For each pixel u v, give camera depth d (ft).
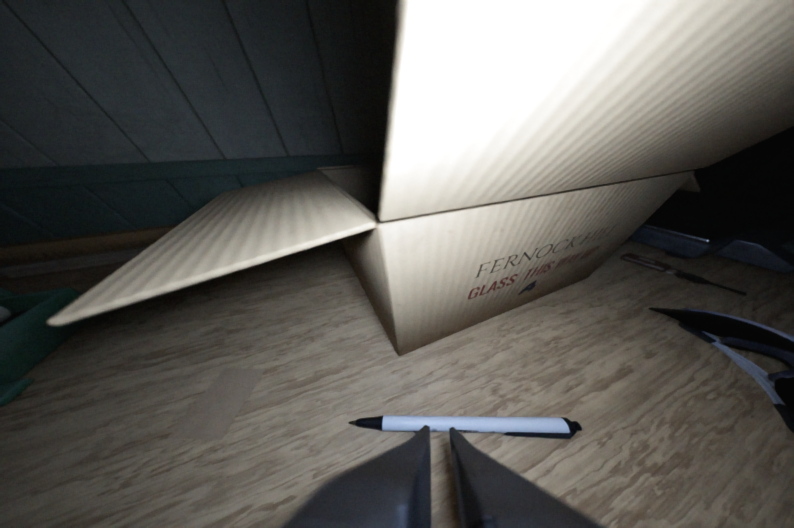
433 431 0.400
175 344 0.606
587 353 0.551
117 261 1.038
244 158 1.331
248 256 0.213
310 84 1.215
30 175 1.062
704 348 0.556
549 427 0.393
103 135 1.069
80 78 0.935
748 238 0.883
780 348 0.446
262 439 0.406
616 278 0.837
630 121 0.190
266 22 1.010
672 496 0.330
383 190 0.171
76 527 0.317
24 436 0.419
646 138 0.236
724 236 0.865
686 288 0.773
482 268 0.402
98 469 0.374
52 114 0.972
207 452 0.391
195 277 0.195
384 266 0.285
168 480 0.359
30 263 0.933
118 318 0.704
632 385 0.478
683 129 0.246
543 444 0.390
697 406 0.438
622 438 0.395
